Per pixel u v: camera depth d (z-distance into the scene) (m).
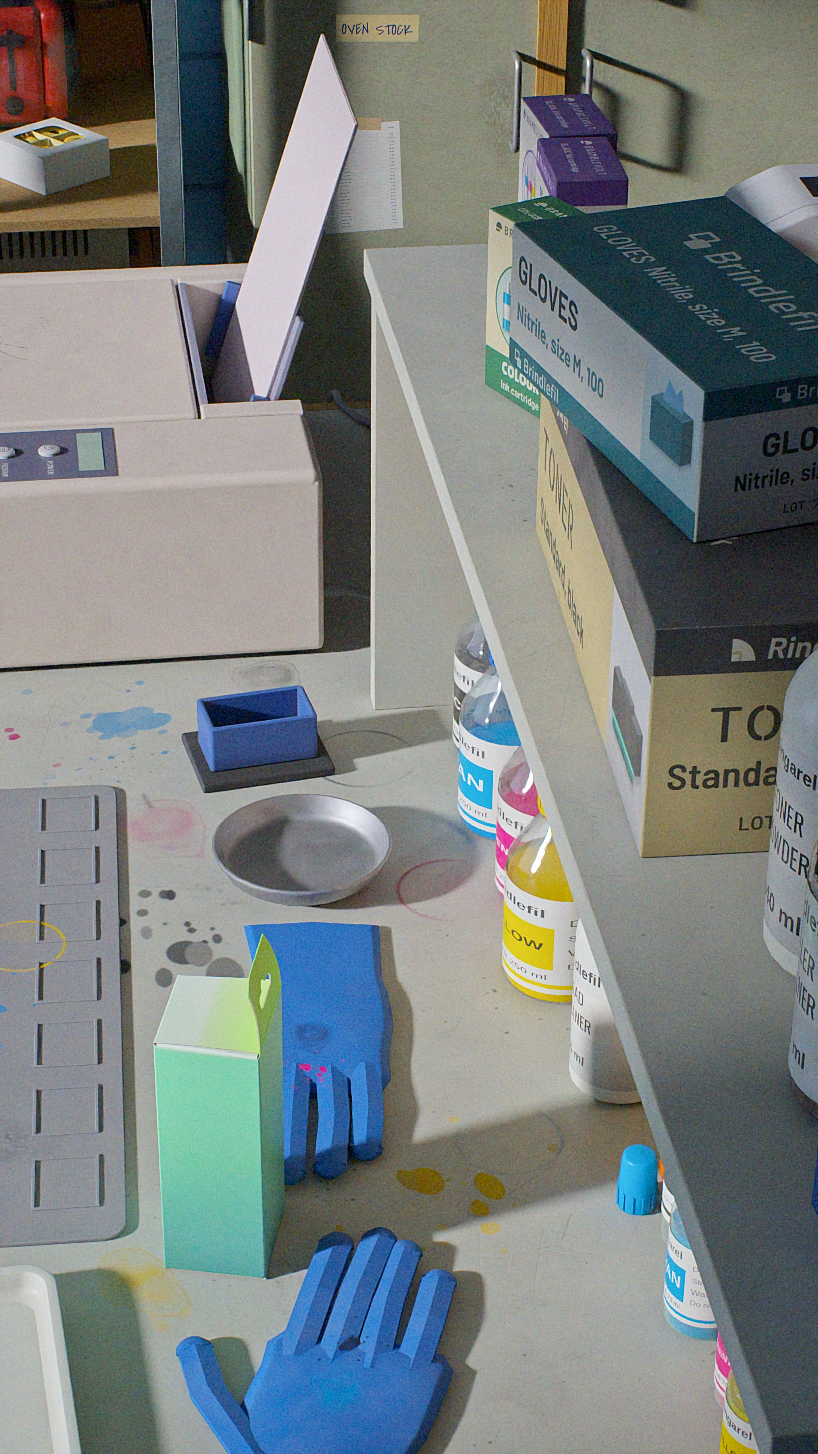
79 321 2.074
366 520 2.114
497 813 1.647
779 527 1.141
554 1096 1.511
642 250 1.223
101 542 1.858
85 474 1.845
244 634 1.911
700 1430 1.297
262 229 2.108
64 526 1.848
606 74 3.559
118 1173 1.447
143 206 3.541
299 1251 1.401
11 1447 1.279
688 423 1.112
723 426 1.104
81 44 4.132
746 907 1.096
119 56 4.084
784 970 1.059
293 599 1.902
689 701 1.087
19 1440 1.283
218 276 2.156
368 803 1.766
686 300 1.173
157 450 1.880
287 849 1.705
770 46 3.571
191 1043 1.311
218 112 4.016
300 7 3.455
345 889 1.648
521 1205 1.433
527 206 1.481
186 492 1.848
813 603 1.086
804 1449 0.853
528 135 1.632
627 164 3.628
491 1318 1.361
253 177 3.564
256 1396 1.304
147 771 1.797
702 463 1.110
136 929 1.643
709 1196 0.945
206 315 2.163
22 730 1.840
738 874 1.116
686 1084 0.998
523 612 1.305
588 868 1.118
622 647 1.141
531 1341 1.347
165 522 1.857
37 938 1.627
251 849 1.705
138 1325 1.354
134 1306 1.365
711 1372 1.330
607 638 1.178
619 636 1.147
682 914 1.091
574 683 1.248
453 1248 1.404
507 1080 1.523
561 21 3.506
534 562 1.349
